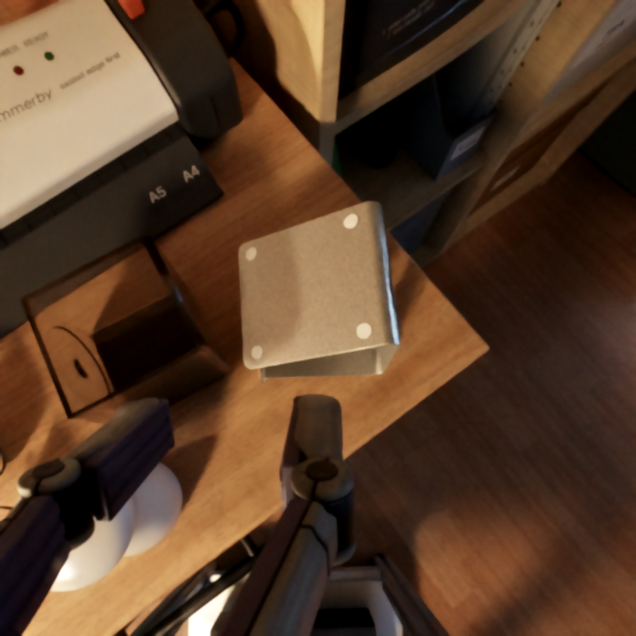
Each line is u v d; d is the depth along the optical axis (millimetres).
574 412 1113
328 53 300
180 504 261
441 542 1048
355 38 360
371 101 419
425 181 799
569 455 1087
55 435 287
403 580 823
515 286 1204
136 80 274
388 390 287
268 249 248
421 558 1041
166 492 243
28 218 298
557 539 1040
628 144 1115
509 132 732
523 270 1215
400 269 308
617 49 850
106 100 272
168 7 277
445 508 1067
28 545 69
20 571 67
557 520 1050
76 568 175
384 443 1111
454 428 1114
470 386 1139
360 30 356
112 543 180
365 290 215
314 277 230
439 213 1055
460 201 956
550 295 1194
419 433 1114
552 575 1022
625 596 1012
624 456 1082
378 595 889
